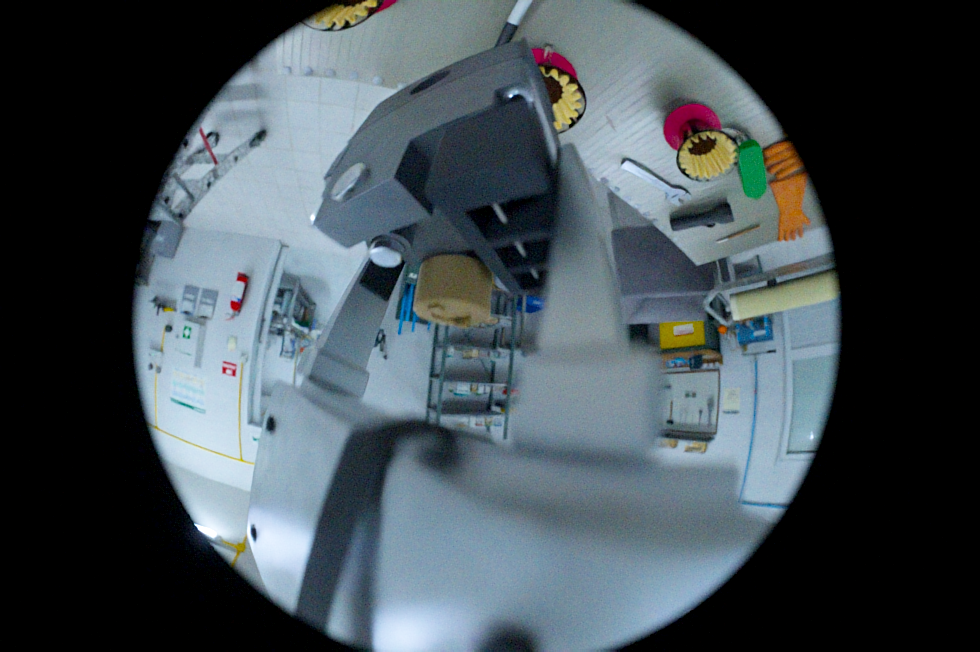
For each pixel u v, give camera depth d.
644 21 0.115
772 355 1.596
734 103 0.163
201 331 1.579
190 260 1.579
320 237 2.219
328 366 0.079
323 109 0.842
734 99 0.157
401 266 0.107
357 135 0.077
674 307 1.547
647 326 3.214
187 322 1.448
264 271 2.092
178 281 1.476
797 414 1.145
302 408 0.052
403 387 2.651
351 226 0.061
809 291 0.351
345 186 0.050
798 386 1.224
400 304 2.743
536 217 0.052
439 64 0.235
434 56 0.220
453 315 0.114
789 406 1.255
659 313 1.612
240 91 0.510
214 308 1.743
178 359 1.334
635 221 1.650
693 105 0.204
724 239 0.501
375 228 0.063
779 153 0.183
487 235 0.055
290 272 3.209
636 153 0.353
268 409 0.074
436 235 0.090
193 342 1.472
